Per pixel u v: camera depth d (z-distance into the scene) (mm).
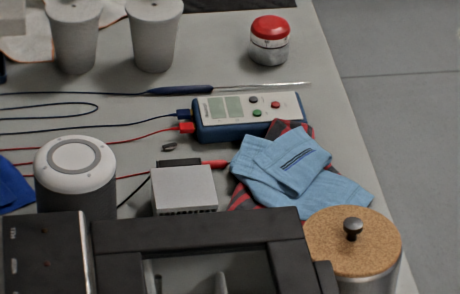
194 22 2054
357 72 3501
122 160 1781
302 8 2098
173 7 1893
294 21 2067
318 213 1418
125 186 1738
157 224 1236
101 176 1560
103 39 2008
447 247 2972
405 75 3499
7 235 1192
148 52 1913
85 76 1930
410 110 3377
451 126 3330
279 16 2076
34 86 1907
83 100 1884
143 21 1866
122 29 2031
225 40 2017
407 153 3237
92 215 1582
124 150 1798
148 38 1892
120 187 1736
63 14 1869
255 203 1704
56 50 1916
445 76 3503
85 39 1889
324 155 1748
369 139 3275
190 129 1809
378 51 3584
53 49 1980
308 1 2115
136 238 1219
